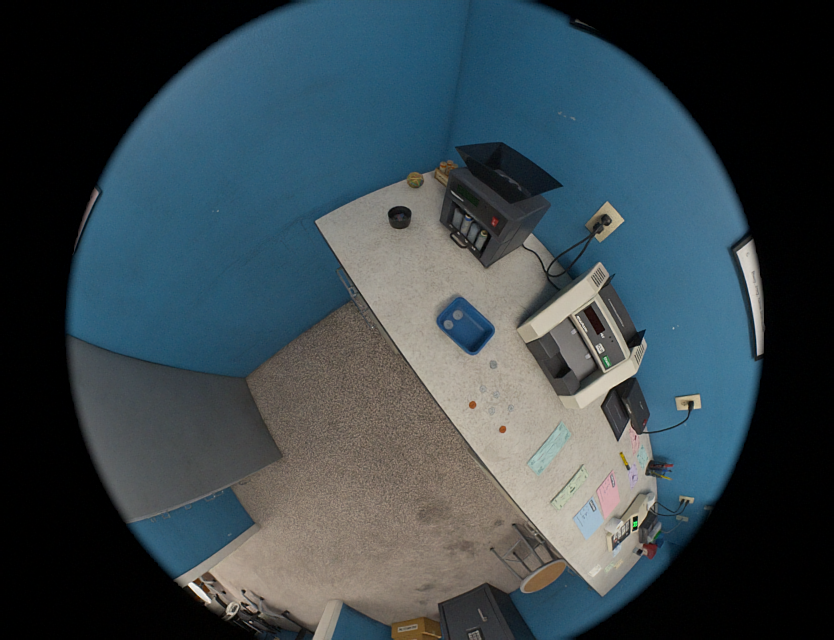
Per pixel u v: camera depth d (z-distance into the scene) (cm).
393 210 57.4
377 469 103.7
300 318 110.1
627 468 36.5
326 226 58.6
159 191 13.7
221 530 46.7
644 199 20.5
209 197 28.6
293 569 66.4
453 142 59.8
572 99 17.0
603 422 43.5
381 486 100.5
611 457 39.6
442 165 60.2
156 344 38.6
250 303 72.5
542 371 48.0
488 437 43.2
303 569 68.4
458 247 57.5
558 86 16.3
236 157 26.0
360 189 64.0
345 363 121.2
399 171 65.9
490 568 76.7
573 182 36.2
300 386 115.6
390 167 61.9
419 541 88.0
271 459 89.0
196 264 39.3
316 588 60.3
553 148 33.5
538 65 13.8
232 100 11.7
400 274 54.1
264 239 54.8
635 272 33.7
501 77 24.3
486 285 54.2
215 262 45.3
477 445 42.6
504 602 45.4
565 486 37.8
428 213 61.1
